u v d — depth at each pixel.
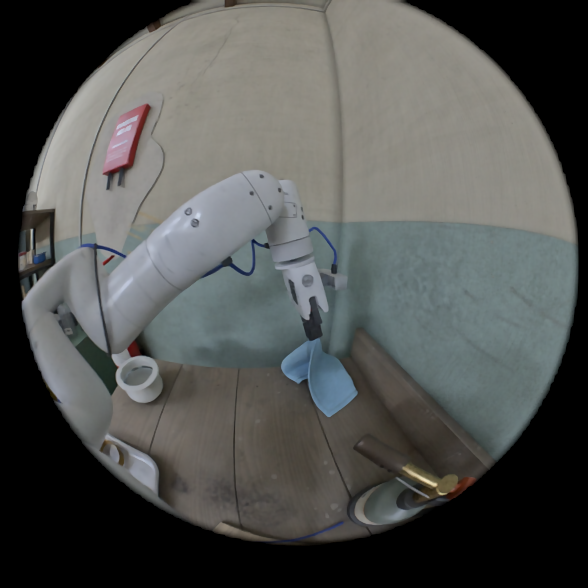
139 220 0.422
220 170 0.458
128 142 0.305
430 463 0.076
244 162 0.468
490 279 0.117
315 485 0.101
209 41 0.243
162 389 0.241
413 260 0.261
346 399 0.288
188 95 0.350
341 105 0.460
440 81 0.096
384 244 0.343
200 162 0.437
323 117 0.479
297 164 0.502
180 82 0.314
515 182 0.063
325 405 0.277
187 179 0.439
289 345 0.616
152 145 0.368
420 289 0.243
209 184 0.460
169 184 0.427
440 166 0.179
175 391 0.251
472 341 0.131
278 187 0.196
